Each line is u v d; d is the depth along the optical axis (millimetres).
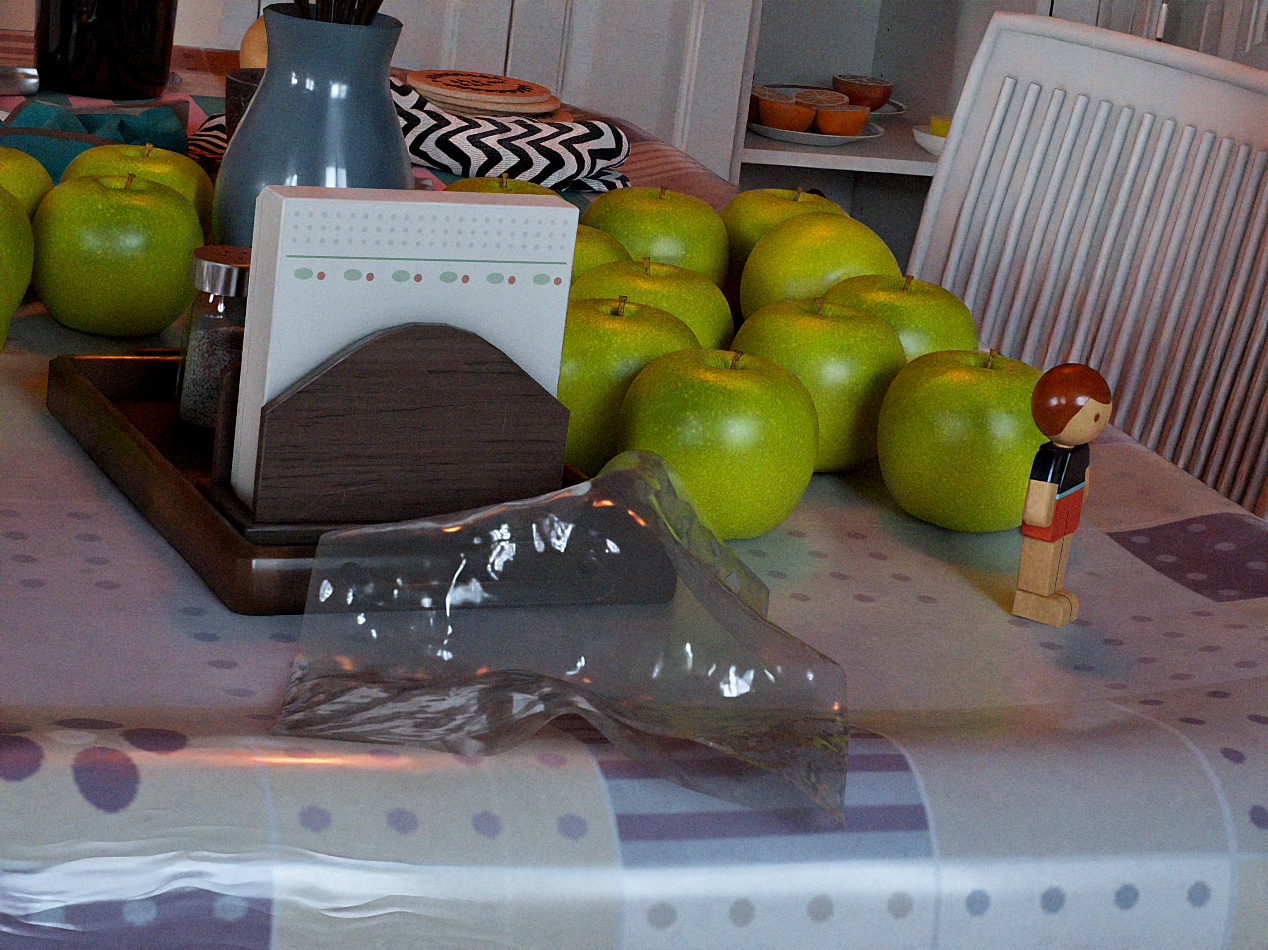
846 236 1414
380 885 842
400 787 857
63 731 855
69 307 1331
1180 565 1196
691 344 1213
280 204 1034
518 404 1086
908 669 1035
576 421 1197
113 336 1345
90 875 818
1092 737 954
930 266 1996
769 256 1421
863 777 906
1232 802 942
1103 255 1882
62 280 1325
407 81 2020
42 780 827
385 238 1053
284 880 834
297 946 837
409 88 1909
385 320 1062
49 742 843
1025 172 1946
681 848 874
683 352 1162
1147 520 1251
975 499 1189
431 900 846
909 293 1328
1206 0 3439
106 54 1941
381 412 1063
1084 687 1030
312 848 839
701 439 1125
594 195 1846
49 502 1099
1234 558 1197
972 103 1976
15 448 1161
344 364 1051
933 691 1015
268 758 854
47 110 1719
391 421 1066
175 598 1012
